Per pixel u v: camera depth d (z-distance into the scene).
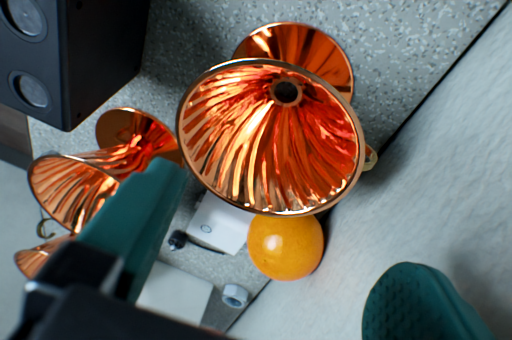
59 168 0.299
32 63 0.190
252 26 0.247
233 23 0.249
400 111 0.261
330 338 0.241
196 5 0.247
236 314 0.551
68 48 0.181
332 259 0.298
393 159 0.267
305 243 0.301
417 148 0.238
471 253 0.151
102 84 0.236
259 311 0.461
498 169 0.157
